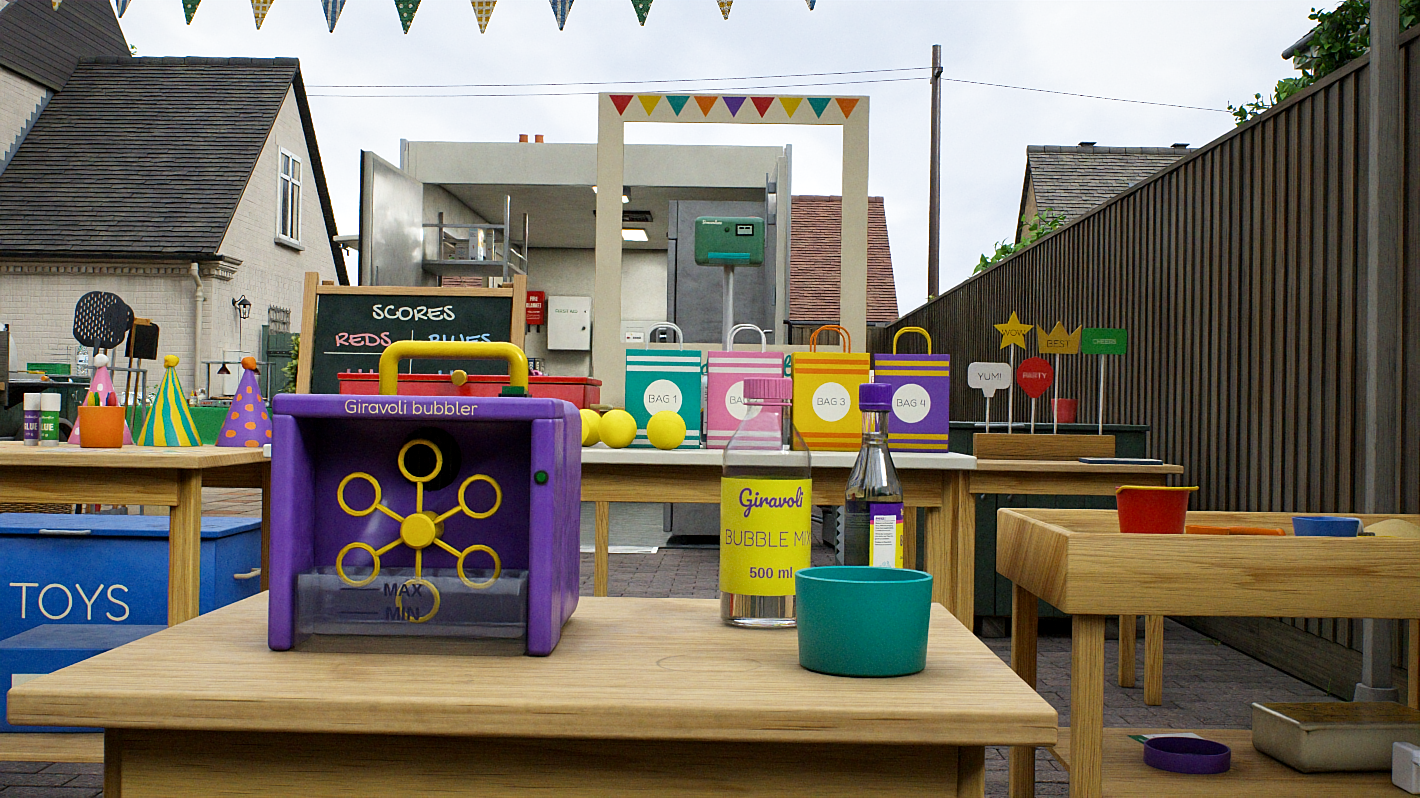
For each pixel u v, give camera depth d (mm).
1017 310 8627
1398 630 3618
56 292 17704
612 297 4040
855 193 4036
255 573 3998
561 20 3773
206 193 18273
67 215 17935
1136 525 2392
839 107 4038
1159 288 5727
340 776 836
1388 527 2682
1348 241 3963
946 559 2314
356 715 796
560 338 12157
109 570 3803
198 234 17659
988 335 9626
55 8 4116
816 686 849
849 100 4038
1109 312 6525
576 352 12305
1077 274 7127
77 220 17857
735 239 2808
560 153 8062
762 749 834
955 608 4108
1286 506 4390
